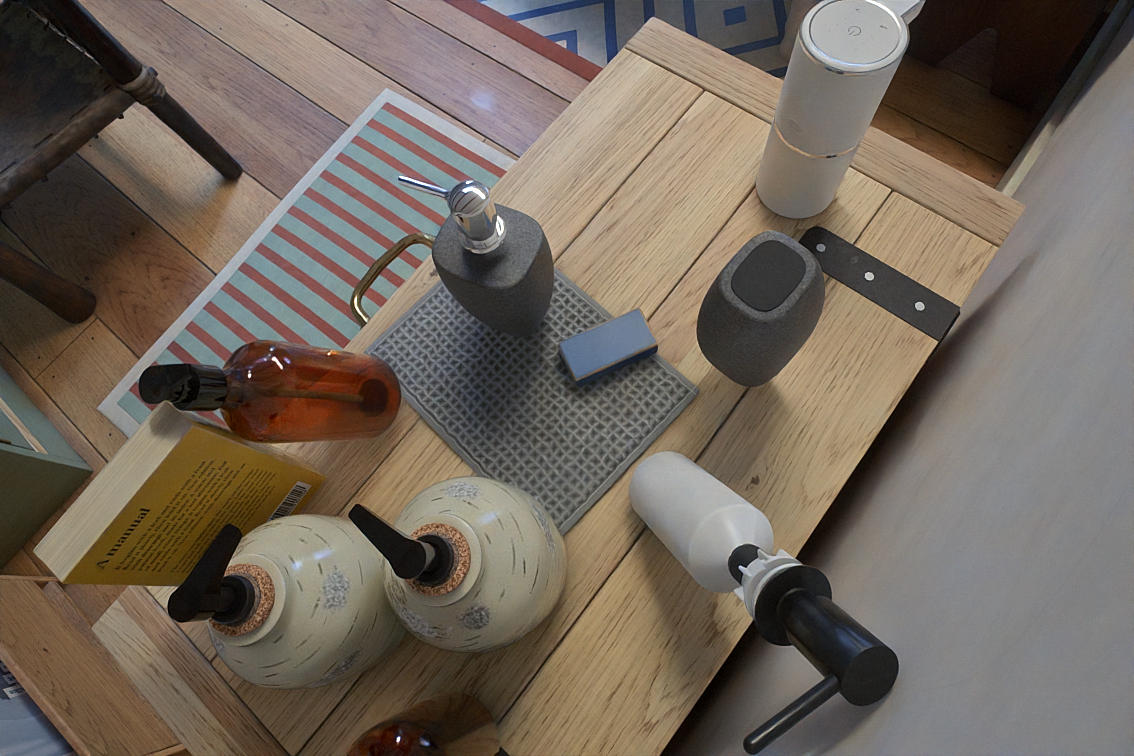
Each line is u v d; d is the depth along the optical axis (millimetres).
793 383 524
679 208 591
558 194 610
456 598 351
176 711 489
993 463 333
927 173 576
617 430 523
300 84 1347
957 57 1190
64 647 878
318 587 384
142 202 1286
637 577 486
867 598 376
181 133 1142
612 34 1291
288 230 1214
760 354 393
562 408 534
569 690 465
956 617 259
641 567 489
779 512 491
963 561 288
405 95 1304
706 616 472
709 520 373
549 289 505
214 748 477
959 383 515
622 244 584
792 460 503
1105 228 419
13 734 798
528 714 462
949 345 660
